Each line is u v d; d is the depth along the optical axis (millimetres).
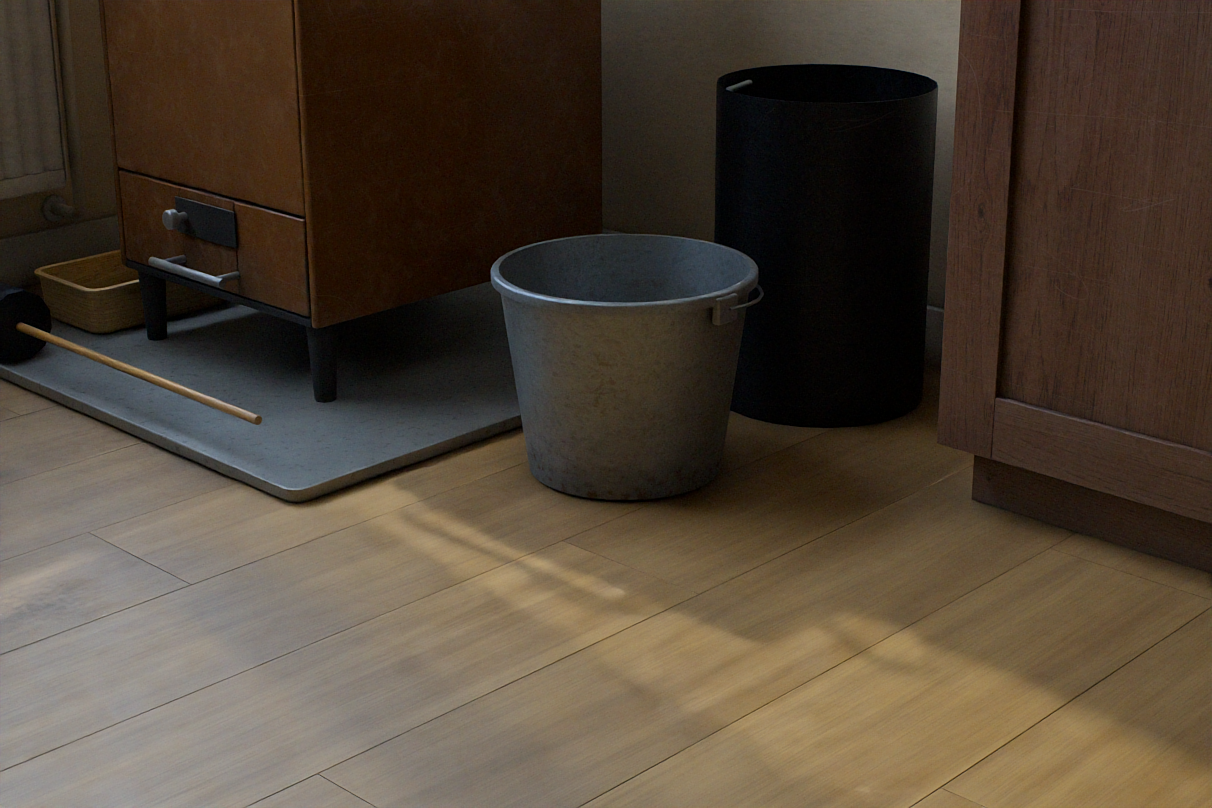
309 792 1557
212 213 2461
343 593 1913
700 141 2778
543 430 2135
